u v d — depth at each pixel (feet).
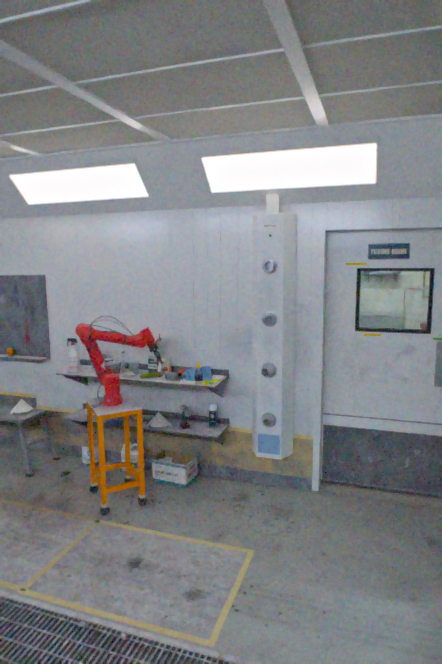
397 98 7.841
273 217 10.931
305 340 11.605
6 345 14.691
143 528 10.428
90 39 5.685
